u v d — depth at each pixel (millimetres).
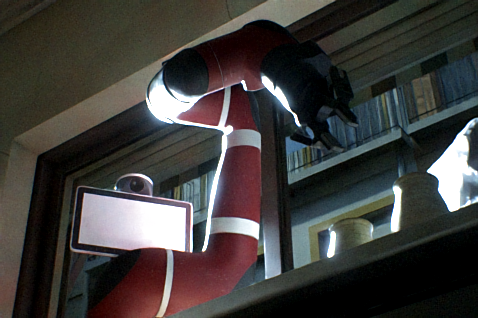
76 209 1833
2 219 2933
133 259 1678
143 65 2860
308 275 1031
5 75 3410
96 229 1819
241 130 1817
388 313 1091
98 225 1826
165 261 1681
